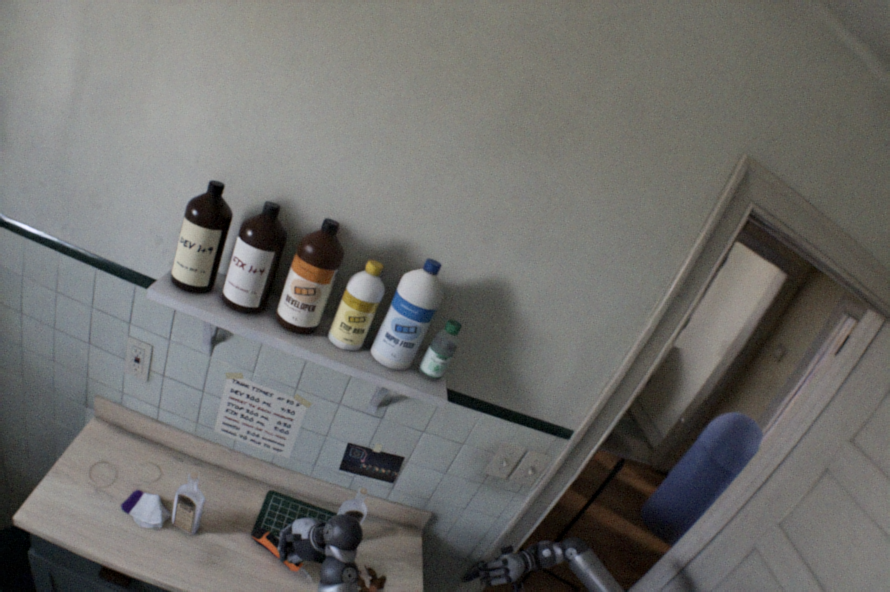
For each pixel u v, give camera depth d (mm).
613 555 2839
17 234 944
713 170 960
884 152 937
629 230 1013
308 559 933
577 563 1178
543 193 975
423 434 1210
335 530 862
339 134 912
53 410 1157
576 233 1013
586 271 1050
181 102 864
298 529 947
